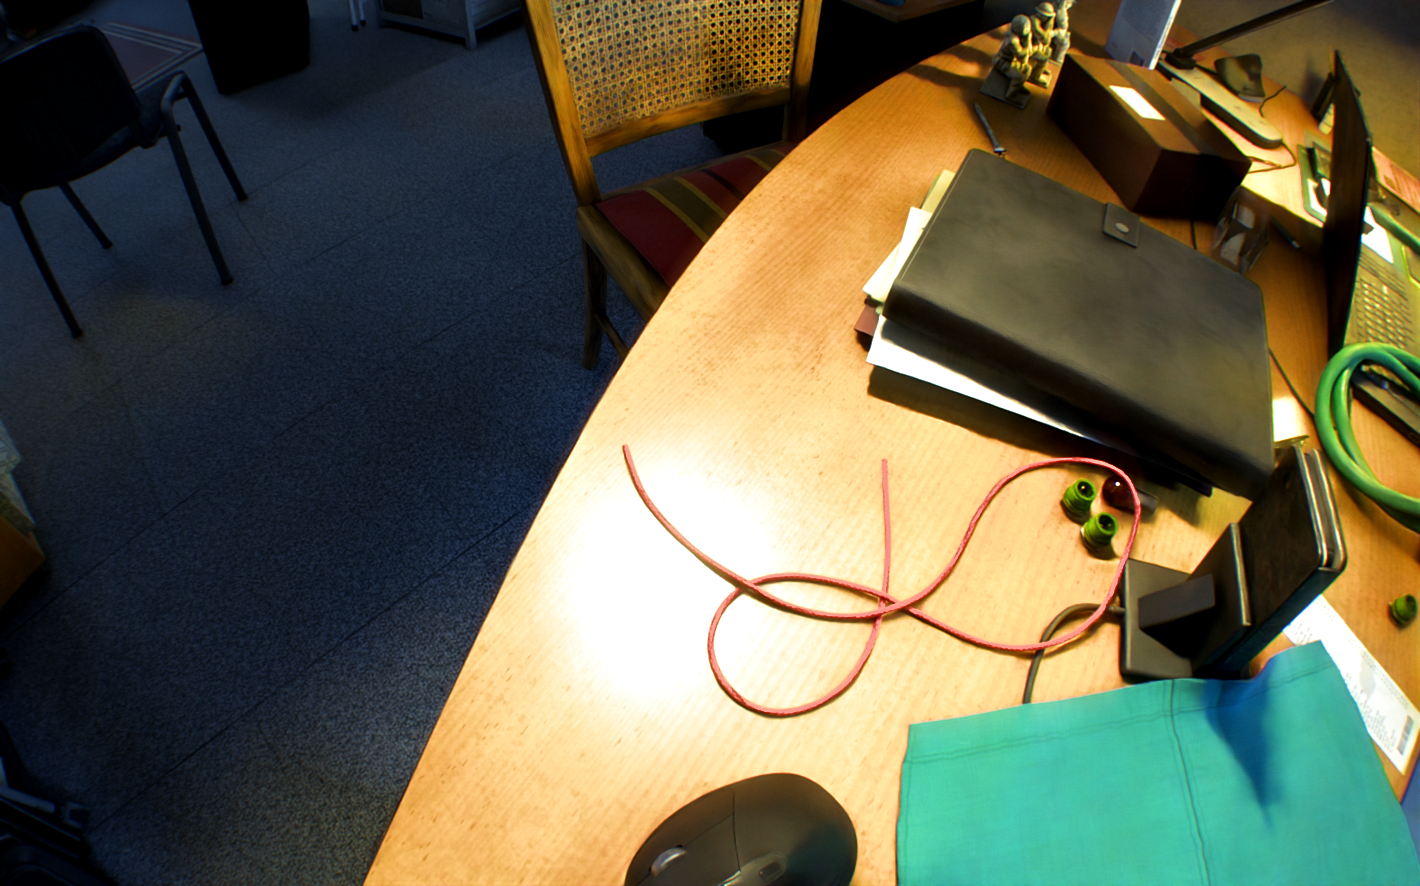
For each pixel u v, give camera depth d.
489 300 1.610
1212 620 0.363
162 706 1.005
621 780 0.353
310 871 0.885
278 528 1.235
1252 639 0.322
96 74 1.048
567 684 0.383
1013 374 0.478
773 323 0.554
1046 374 0.460
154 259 1.703
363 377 1.462
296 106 2.208
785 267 0.595
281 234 1.757
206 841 0.883
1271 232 0.718
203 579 1.158
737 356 0.532
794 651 0.400
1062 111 0.785
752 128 1.860
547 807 0.342
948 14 1.466
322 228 1.770
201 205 1.483
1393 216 0.786
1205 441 0.420
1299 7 0.713
